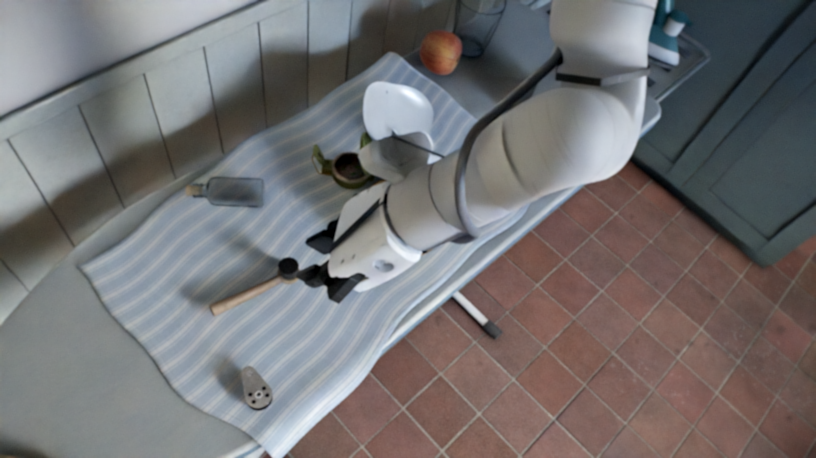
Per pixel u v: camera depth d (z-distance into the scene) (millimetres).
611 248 1951
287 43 909
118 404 628
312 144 849
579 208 2021
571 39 376
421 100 880
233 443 624
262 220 771
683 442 1636
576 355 1729
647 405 1679
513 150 405
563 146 374
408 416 1565
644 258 1949
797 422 1715
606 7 356
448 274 767
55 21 621
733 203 1893
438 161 487
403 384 1609
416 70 962
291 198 796
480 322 1719
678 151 1940
